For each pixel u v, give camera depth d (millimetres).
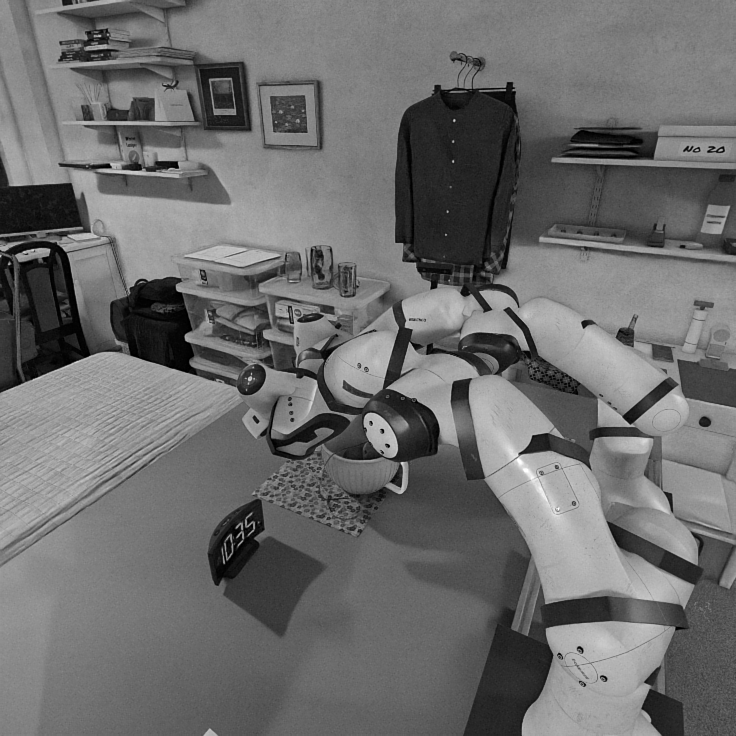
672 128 1602
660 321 2027
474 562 1066
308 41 2271
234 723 781
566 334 917
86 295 3396
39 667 860
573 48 1810
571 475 559
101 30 2539
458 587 1009
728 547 2030
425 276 2270
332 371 793
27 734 766
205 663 867
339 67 2250
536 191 2058
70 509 1424
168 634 915
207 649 890
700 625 1716
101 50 2637
